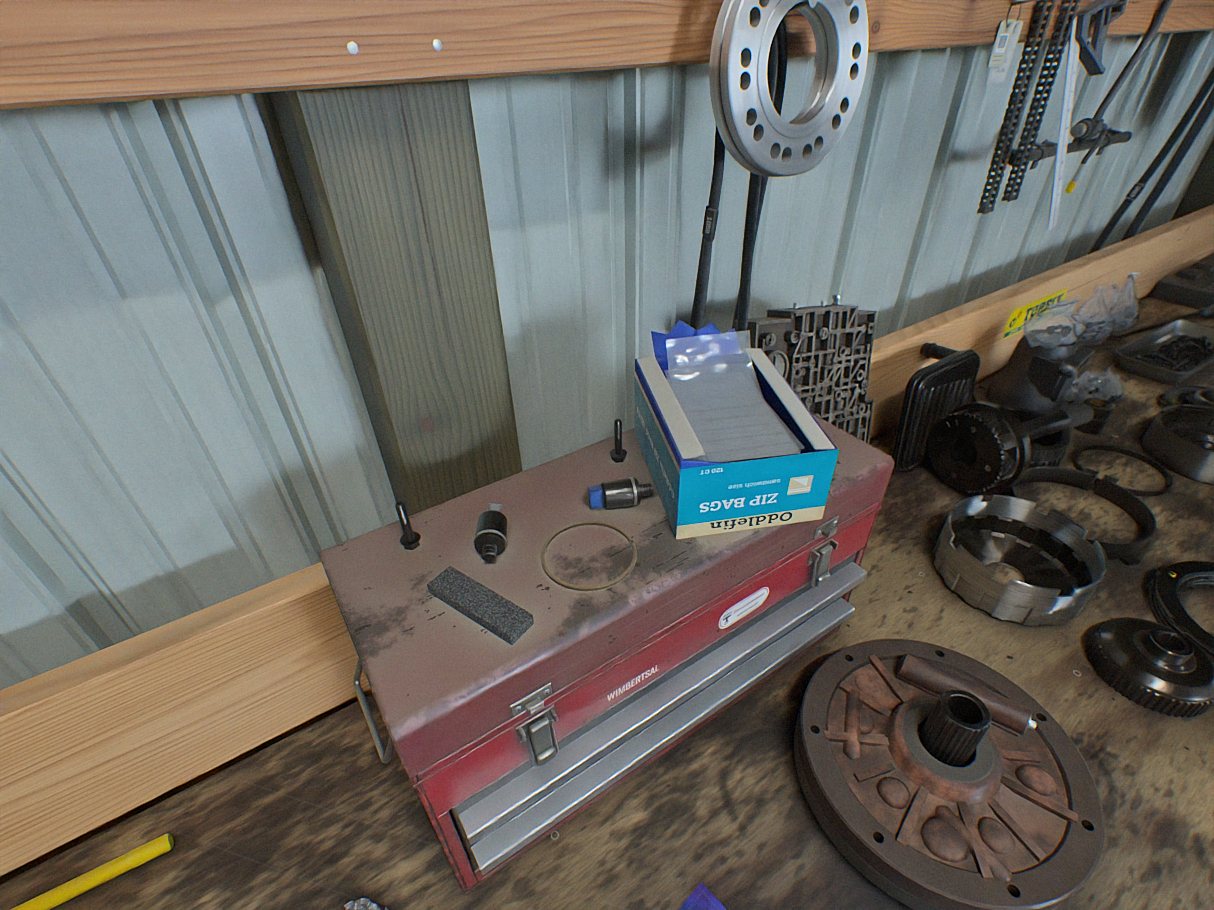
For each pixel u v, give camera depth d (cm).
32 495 54.2
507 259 68.3
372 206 48.8
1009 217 128.2
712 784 61.5
